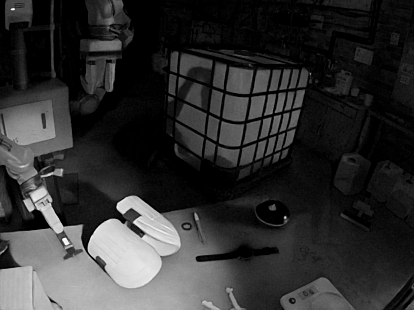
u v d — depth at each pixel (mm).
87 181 2363
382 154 2887
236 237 805
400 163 2658
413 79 2356
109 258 594
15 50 726
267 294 622
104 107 4115
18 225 1718
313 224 2175
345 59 3242
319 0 3356
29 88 816
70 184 2284
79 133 3211
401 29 2405
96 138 3144
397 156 2691
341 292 626
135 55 7368
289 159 2963
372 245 1953
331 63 3476
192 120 2348
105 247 600
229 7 5766
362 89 3066
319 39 3603
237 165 2234
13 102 751
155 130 3535
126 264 581
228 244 775
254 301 602
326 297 396
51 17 1989
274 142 2554
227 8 5850
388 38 2590
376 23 2619
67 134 939
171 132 2630
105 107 4119
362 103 2684
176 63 2338
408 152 2551
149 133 3433
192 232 806
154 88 5352
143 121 3764
